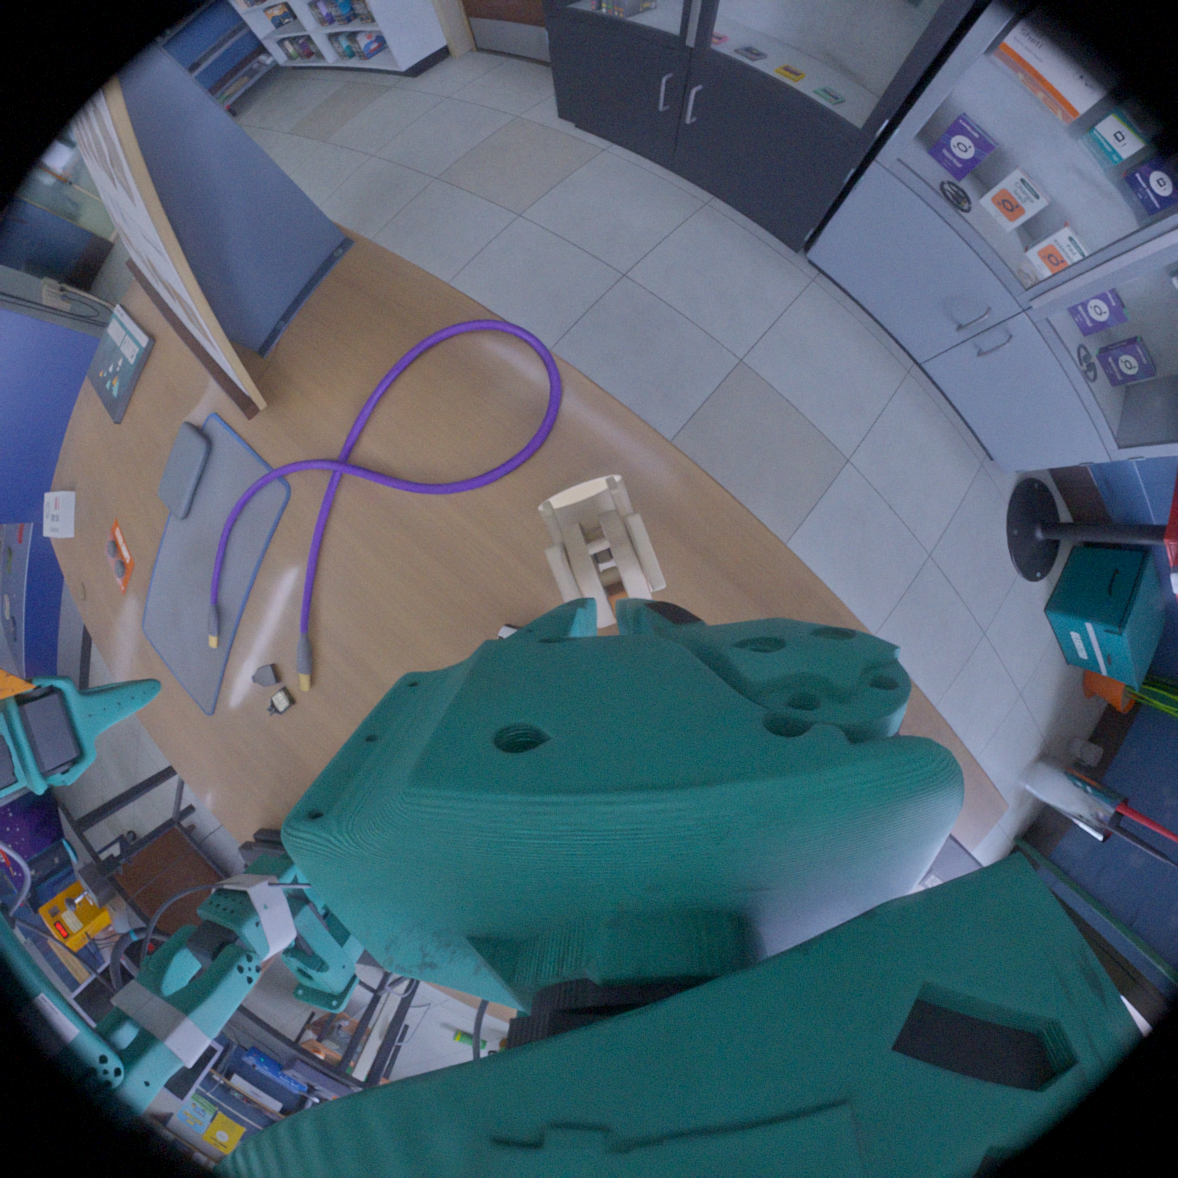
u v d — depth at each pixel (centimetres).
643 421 24.8
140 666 28.0
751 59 42.1
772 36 39.7
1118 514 75.3
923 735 26.8
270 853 24.1
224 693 27.7
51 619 84.0
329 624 26.7
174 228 10.6
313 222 19.3
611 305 98.1
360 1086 49.8
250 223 15.1
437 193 93.3
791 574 25.6
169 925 74.3
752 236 94.0
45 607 79.0
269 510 25.6
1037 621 104.6
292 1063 46.9
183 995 7.5
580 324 98.9
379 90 84.1
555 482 25.3
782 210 76.9
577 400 24.7
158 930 43.8
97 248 78.3
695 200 92.9
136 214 7.8
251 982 11.4
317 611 26.6
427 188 93.0
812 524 103.5
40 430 52.1
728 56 40.2
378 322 24.2
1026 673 106.9
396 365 23.9
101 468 25.6
